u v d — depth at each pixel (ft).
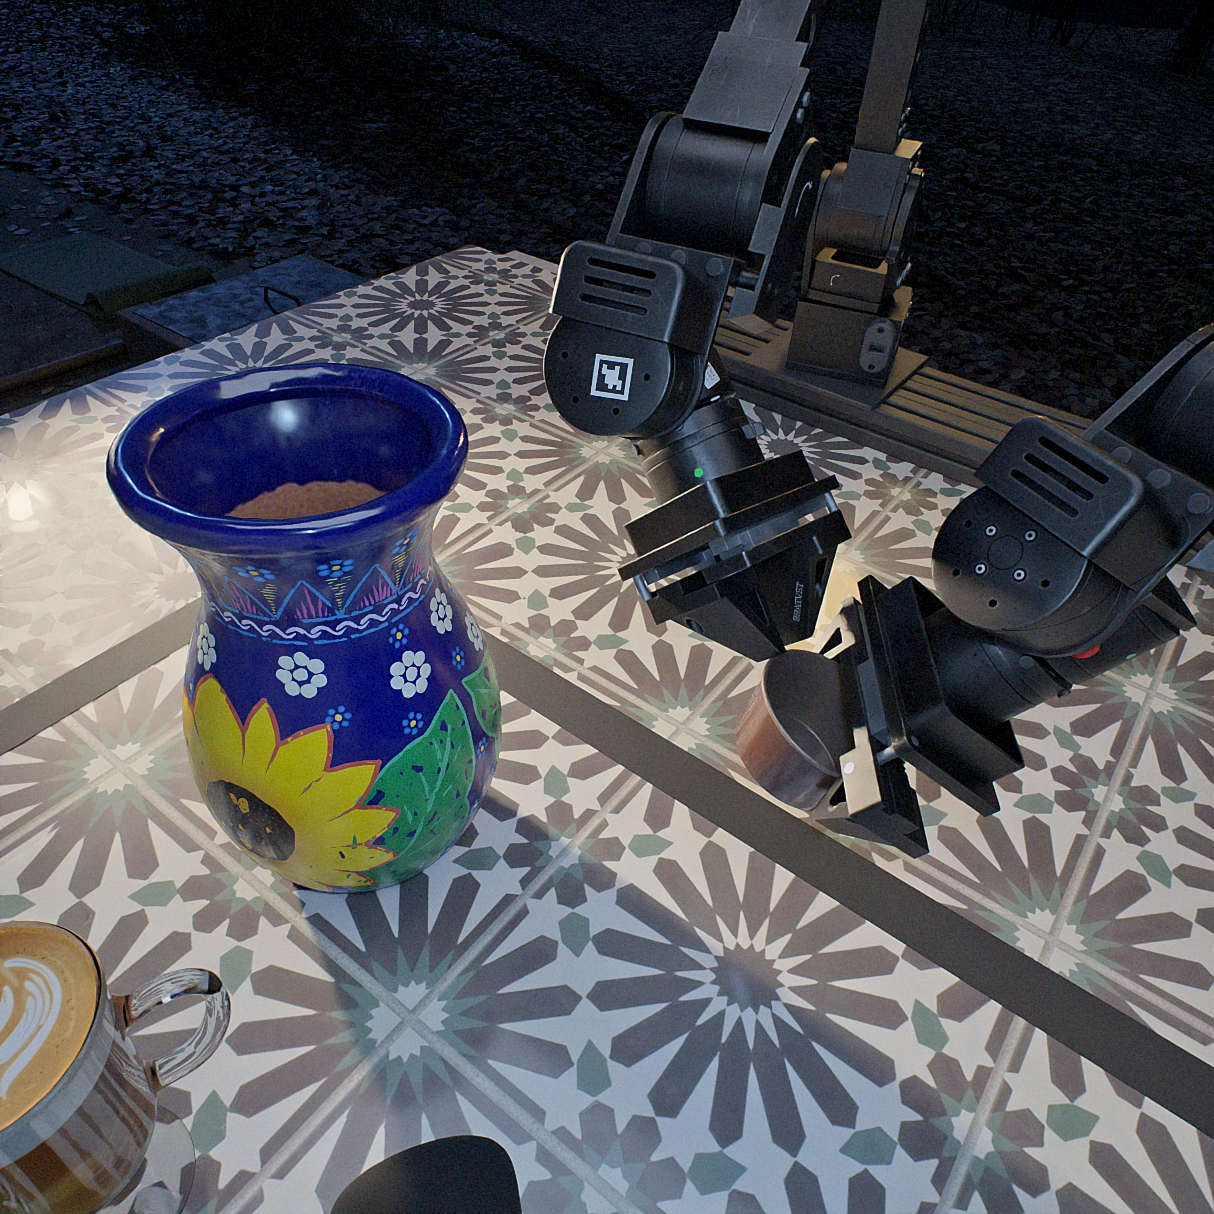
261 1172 1.265
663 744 1.887
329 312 3.406
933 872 1.686
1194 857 1.739
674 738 1.902
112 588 2.173
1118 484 0.983
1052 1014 1.491
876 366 2.754
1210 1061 1.446
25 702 1.889
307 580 1.127
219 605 1.216
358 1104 1.337
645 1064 1.400
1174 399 1.158
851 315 2.728
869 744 1.278
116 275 9.531
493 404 2.937
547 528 2.441
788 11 1.377
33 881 1.583
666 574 1.442
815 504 1.502
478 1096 1.354
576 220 13.212
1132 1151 1.340
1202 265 11.885
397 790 1.339
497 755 1.544
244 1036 1.403
